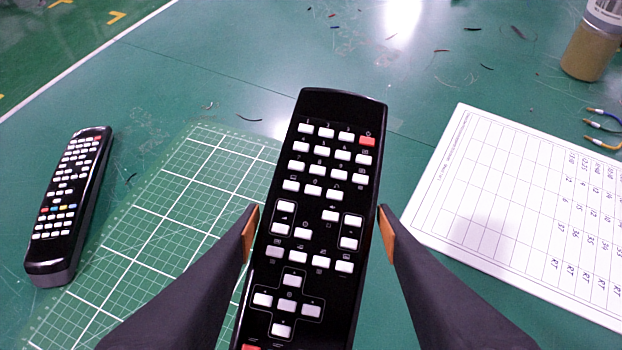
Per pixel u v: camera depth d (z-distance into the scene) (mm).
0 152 422
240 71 511
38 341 280
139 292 309
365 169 169
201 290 97
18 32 2212
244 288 148
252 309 145
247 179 386
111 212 365
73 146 397
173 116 455
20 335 283
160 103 471
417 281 105
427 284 100
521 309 299
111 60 538
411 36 565
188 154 409
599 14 428
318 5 630
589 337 281
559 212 357
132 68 523
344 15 607
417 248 123
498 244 336
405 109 457
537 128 436
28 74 1898
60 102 479
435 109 457
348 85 488
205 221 354
